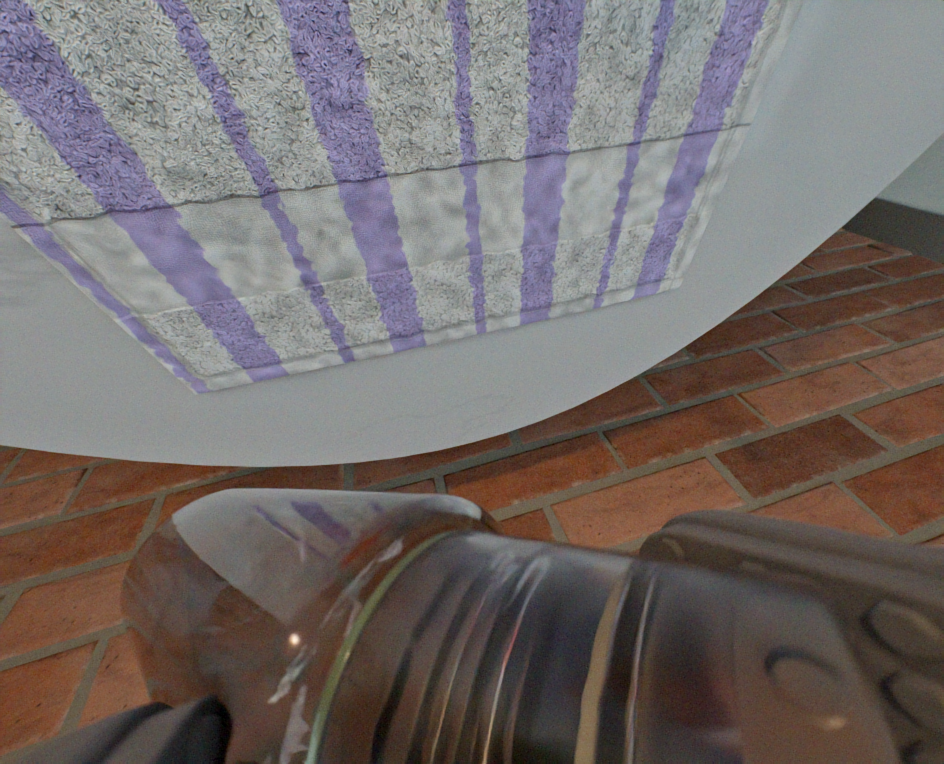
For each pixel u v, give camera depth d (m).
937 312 0.582
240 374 0.176
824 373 0.490
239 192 0.121
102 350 0.151
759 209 0.199
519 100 0.125
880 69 0.159
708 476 0.383
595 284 0.200
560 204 0.158
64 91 0.094
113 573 0.336
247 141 0.112
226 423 0.202
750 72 0.140
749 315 0.603
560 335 0.229
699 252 0.210
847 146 0.184
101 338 0.147
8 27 0.084
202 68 0.098
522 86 0.122
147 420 0.185
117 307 0.137
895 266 0.701
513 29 0.110
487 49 0.112
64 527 0.372
